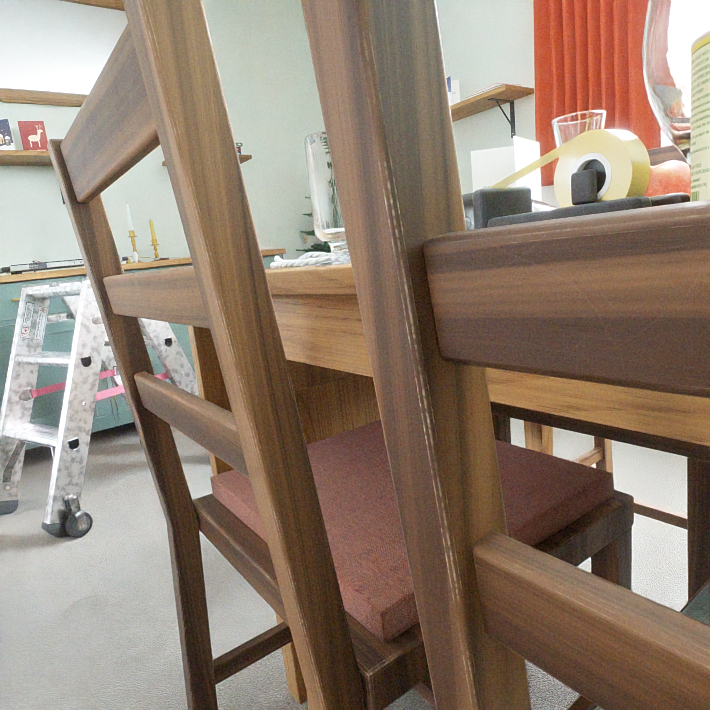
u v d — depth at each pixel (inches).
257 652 31.32
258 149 125.60
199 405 18.25
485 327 6.56
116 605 49.23
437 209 7.17
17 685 40.66
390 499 24.13
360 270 7.60
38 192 100.10
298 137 131.60
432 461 7.64
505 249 5.97
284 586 14.71
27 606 50.59
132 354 25.43
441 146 7.11
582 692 7.21
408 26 6.60
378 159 6.63
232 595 48.83
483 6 96.02
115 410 95.40
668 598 42.31
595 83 79.30
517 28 91.56
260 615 45.64
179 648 42.73
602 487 23.97
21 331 73.02
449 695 9.24
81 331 64.44
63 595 51.73
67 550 60.36
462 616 8.29
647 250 4.77
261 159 126.28
